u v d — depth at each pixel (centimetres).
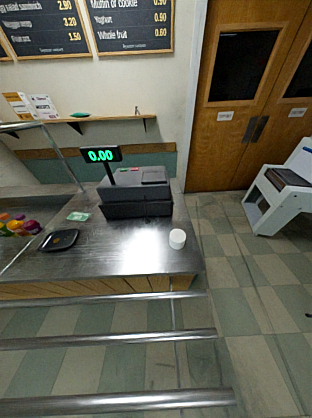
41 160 165.9
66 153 158.5
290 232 151.6
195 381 72.3
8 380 75.1
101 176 186.8
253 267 121.1
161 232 53.7
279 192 115.4
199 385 71.2
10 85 115.1
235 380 72.0
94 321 94.6
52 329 92.1
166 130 146.5
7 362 80.6
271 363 76.2
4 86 115.4
